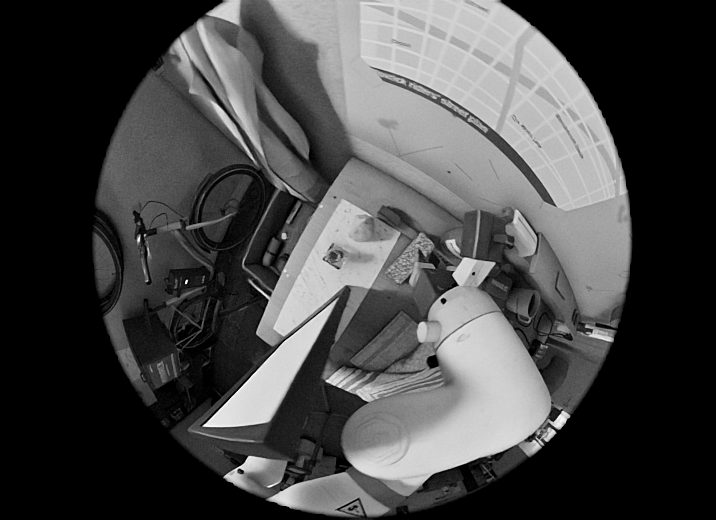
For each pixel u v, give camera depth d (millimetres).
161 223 495
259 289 786
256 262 932
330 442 1000
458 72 67
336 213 356
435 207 359
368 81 123
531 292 252
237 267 1210
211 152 705
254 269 847
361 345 331
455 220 357
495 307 96
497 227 109
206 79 76
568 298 128
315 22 63
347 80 132
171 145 360
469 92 79
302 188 460
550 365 515
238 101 133
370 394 295
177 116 288
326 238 351
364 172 366
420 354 306
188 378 596
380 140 223
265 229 876
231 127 195
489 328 80
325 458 849
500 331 73
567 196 68
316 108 246
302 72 158
